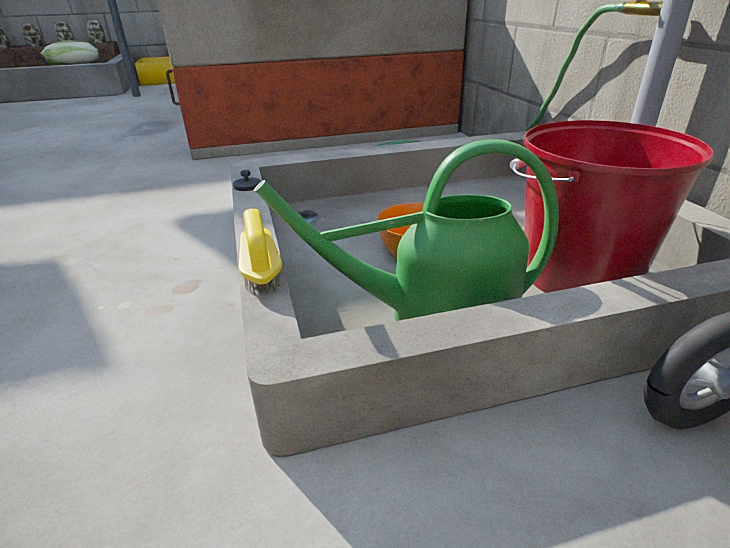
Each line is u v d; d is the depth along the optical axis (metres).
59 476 0.575
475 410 0.647
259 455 0.595
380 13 1.563
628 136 0.865
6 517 0.531
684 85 0.918
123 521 0.524
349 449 0.599
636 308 0.627
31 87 2.592
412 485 0.554
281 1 1.469
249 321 0.621
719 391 0.554
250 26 1.481
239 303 0.884
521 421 0.632
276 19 1.491
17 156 1.725
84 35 3.069
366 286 0.729
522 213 1.155
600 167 0.669
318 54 1.576
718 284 0.672
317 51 1.570
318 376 0.534
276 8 1.475
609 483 0.551
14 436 0.628
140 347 0.781
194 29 1.445
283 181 1.200
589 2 1.119
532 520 0.515
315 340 0.585
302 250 1.016
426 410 0.616
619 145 0.879
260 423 0.568
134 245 1.096
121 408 0.667
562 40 1.229
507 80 1.503
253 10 1.461
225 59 1.509
